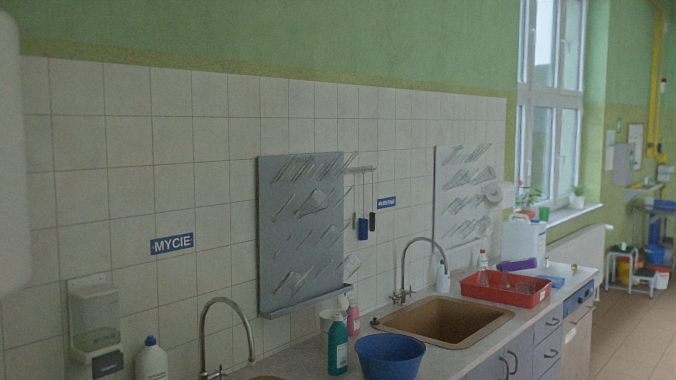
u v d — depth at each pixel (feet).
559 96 17.413
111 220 5.399
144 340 5.771
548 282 9.849
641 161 23.670
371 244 8.805
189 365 6.236
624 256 21.324
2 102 3.385
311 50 7.442
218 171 6.363
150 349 5.539
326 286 7.903
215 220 6.378
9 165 3.454
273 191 6.966
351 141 8.228
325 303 8.019
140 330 5.727
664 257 22.250
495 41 11.846
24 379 4.875
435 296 9.627
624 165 19.924
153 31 5.621
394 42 8.934
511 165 12.979
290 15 7.095
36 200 4.850
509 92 12.601
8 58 3.450
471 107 11.165
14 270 3.511
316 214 7.629
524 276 10.100
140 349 5.742
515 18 12.576
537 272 11.266
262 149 6.865
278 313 6.930
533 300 9.022
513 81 12.733
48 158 4.904
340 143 8.033
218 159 6.351
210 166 6.271
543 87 16.074
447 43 10.261
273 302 7.101
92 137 5.197
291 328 7.497
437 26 9.941
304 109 7.399
